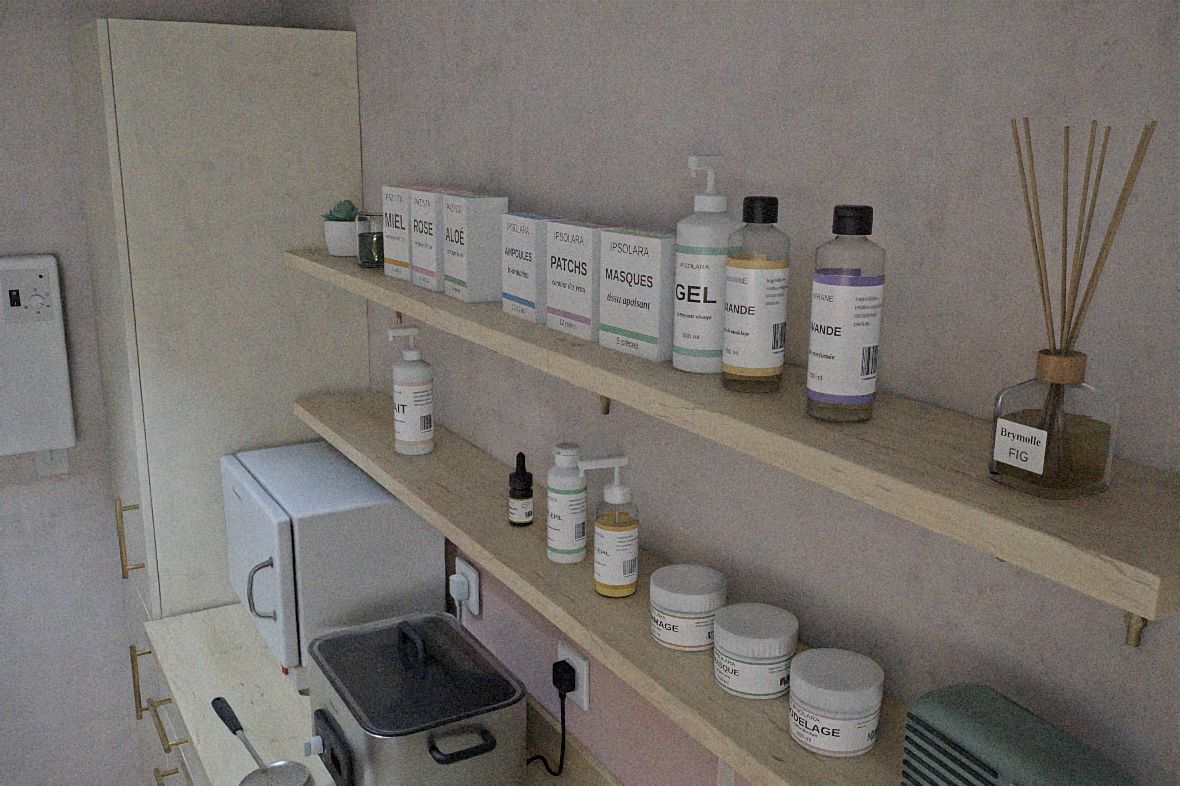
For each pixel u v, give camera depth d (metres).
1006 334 0.908
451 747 1.517
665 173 1.306
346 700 1.556
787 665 1.058
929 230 0.966
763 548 1.225
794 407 0.967
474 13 1.704
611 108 1.393
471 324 1.381
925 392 0.992
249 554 2.016
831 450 0.839
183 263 2.096
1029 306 0.885
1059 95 0.840
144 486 2.152
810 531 1.152
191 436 2.175
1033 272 0.878
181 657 2.048
